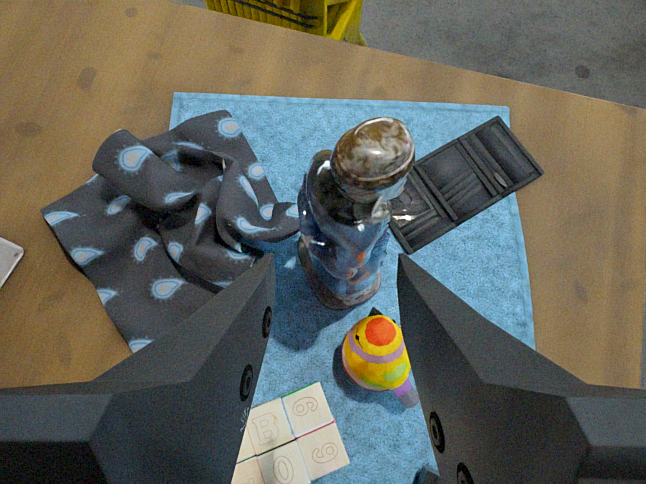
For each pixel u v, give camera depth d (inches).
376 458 15.76
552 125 19.80
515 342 3.23
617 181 19.11
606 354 17.09
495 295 17.47
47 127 19.23
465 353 3.11
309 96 19.95
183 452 2.84
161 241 17.64
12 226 17.98
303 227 12.86
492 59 57.28
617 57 57.73
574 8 59.75
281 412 12.73
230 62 20.35
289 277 17.49
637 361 17.05
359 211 10.20
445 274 17.66
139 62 20.24
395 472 15.65
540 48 57.89
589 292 17.75
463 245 18.01
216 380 3.30
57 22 20.72
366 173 8.84
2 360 16.56
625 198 18.90
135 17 20.91
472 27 58.59
